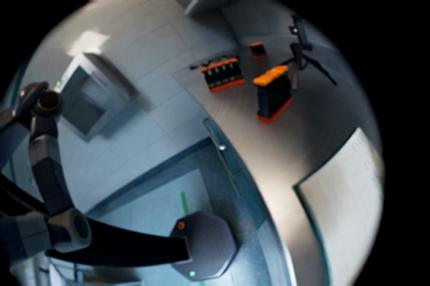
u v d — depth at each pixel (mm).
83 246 165
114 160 1334
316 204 75
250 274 639
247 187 393
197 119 1150
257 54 304
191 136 1307
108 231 351
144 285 944
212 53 635
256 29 273
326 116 98
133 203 1630
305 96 135
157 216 1321
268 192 121
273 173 127
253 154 152
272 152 138
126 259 347
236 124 192
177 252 633
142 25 357
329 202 65
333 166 72
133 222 1461
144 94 850
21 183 933
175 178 1455
